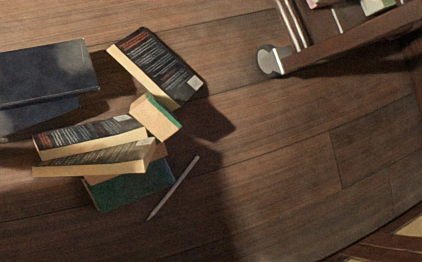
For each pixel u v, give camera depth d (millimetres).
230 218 815
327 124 868
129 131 763
